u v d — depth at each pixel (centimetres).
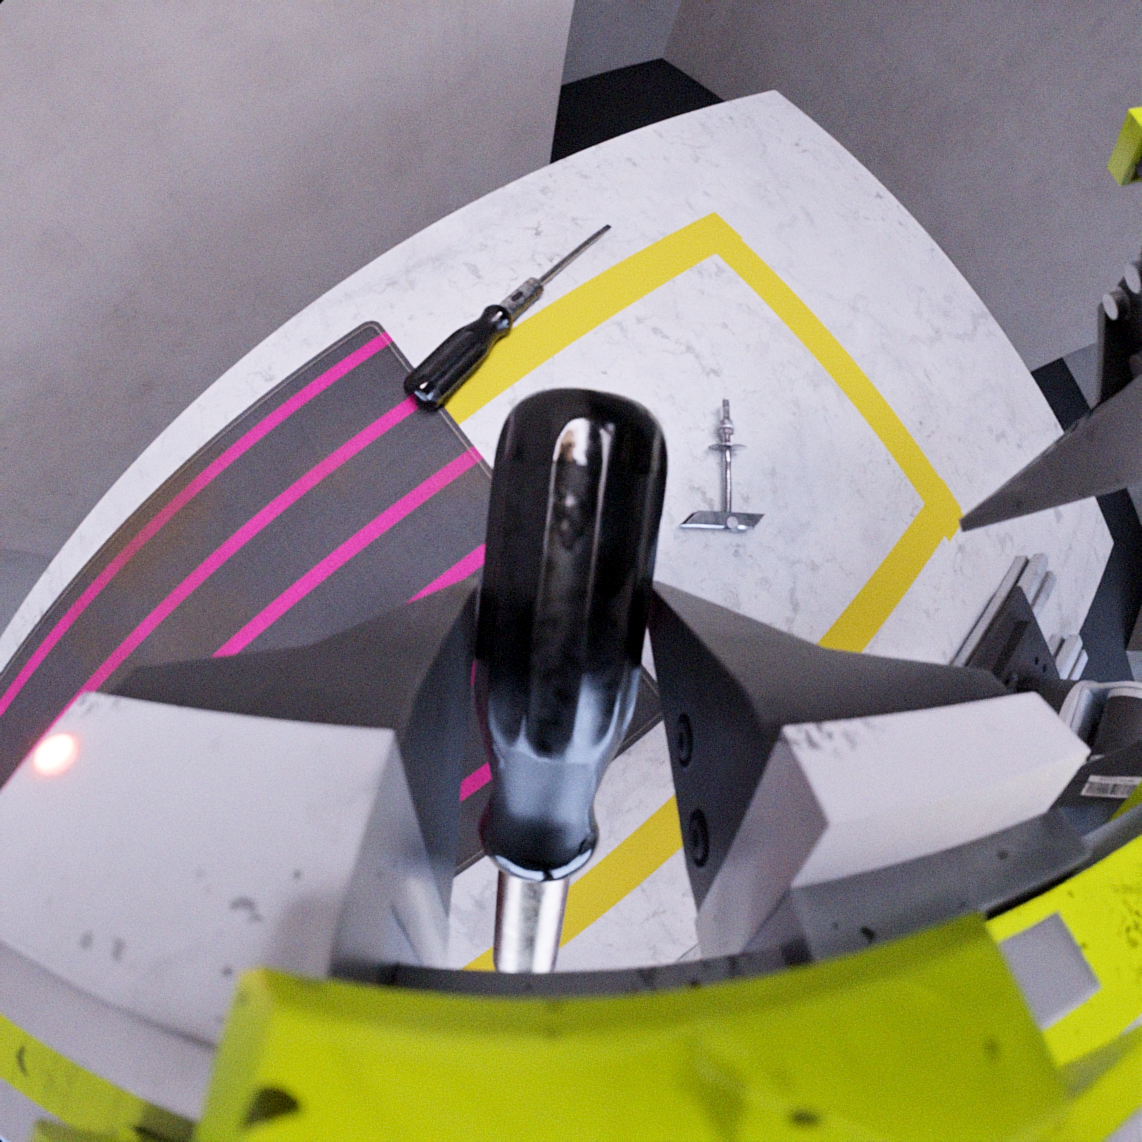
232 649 31.8
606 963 33.6
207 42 19.0
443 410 35.2
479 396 36.0
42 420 35.1
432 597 8.5
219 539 32.3
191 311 43.4
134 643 30.5
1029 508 6.4
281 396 33.7
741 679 5.4
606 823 34.7
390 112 39.1
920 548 40.2
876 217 43.8
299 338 34.5
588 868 34.2
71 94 14.1
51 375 32.6
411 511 34.4
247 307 50.1
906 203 113.9
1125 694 22.4
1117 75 33.5
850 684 5.2
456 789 7.0
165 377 47.7
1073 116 51.6
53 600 29.7
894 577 39.5
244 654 5.4
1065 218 74.3
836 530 39.0
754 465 38.4
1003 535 42.2
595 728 8.6
